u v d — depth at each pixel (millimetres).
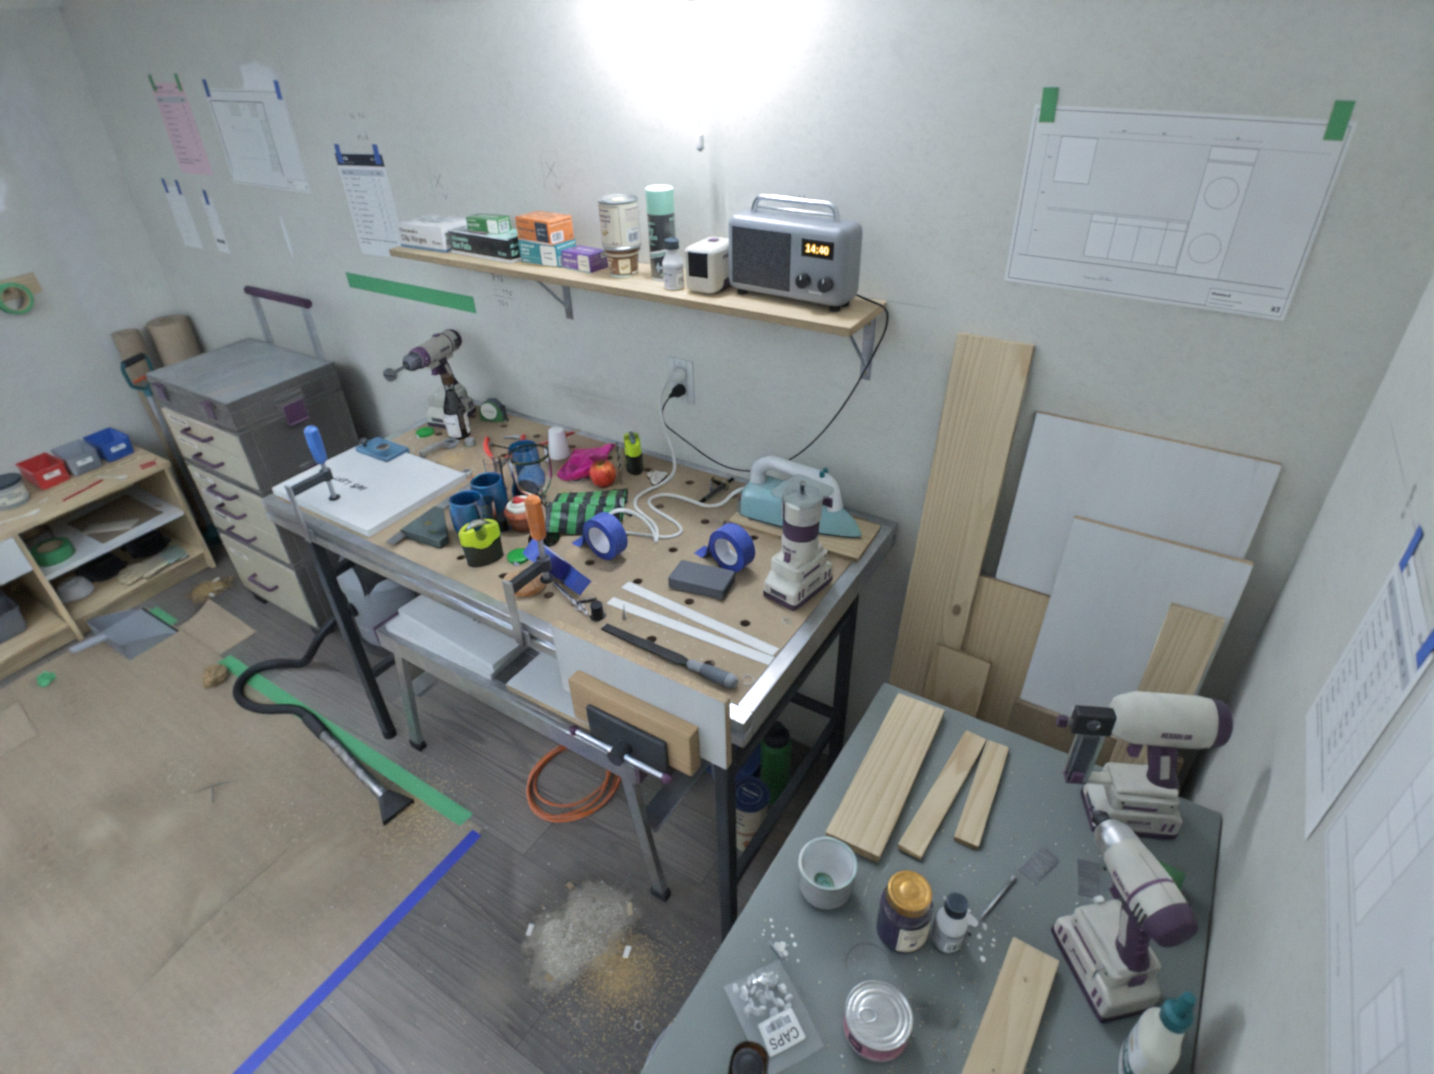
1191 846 1178
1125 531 1393
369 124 2008
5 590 2888
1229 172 1103
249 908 1923
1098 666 1518
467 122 1827
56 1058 1630
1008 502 1564
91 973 1786
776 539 1686
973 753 1327
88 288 2859
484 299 2106
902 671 1769
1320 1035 638
